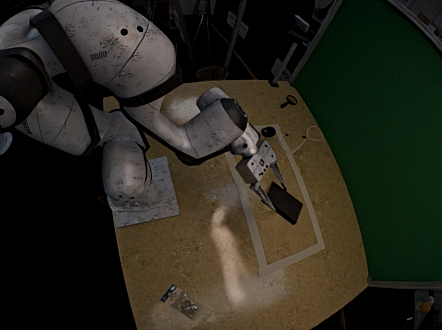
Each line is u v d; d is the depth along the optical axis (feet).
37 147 5.707
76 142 1.020
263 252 2.413
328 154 2.983
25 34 0.393
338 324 3.431
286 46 3.669
